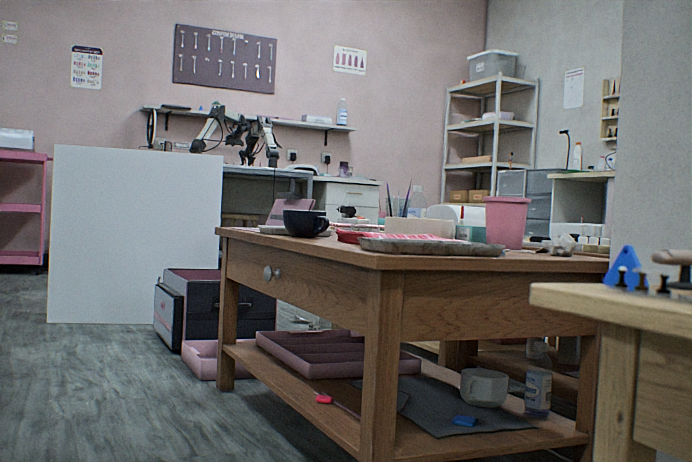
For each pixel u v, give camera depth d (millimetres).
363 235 1285
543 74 5573
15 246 4791
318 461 1403
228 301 1894
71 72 4888
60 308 2770
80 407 1669
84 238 2785
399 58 5967
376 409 1056
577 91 5209
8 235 4770
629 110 1153
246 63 5399
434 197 6175
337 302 1200
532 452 1524
